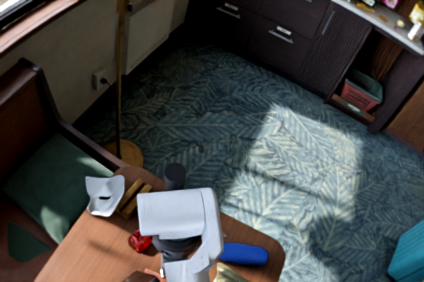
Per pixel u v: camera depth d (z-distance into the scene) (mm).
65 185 1120
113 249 867
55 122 1303
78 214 1109
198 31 2763
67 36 1368
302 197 2037
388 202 2174
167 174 495
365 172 2304
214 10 2522
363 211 2073
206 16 2593
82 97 1784
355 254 1851
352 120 2643
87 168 1199
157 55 2513
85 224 890
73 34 1404
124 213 909
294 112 2515
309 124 2472
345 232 1938
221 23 2583
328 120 2559
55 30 1262
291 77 2719
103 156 1301
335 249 1848
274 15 2333
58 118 1294
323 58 2396
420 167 2512
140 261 865
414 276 1586
